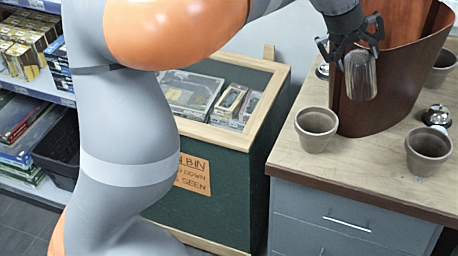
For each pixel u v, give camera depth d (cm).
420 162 123.2
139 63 57.5
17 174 217.9
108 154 64.2
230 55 187.6
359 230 142.3
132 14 54.1
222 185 174.7
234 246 200.4
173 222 205.9
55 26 204.3
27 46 193.3
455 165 132.4
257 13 70.6
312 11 175.5
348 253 152.1
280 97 178.9
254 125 161.3
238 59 185.8
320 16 175.7
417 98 151.1
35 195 220.0
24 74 196.1
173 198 193.0
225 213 186.3
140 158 64.5
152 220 211.6
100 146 64.4
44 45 201.1
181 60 57.3
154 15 53.7
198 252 213.2
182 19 54.5
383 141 139.1
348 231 144.6
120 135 63.7
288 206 147.3
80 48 62.9
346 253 152.5
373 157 135.1
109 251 73.6
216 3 57.3
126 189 66.0
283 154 136.6
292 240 158.8
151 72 69.2
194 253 212.9
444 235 199.6
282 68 181.5
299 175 132.0
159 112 66.6
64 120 220.0
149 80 68.3
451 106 148.3
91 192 67.7
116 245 74.2
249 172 164.0
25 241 219.0
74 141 238.4
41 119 220.2
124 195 66.5
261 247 214.2
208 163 168.8
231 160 163.1
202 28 56.2
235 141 156.6
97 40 58.7
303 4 175.0
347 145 138.4
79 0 58.6
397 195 126.0
